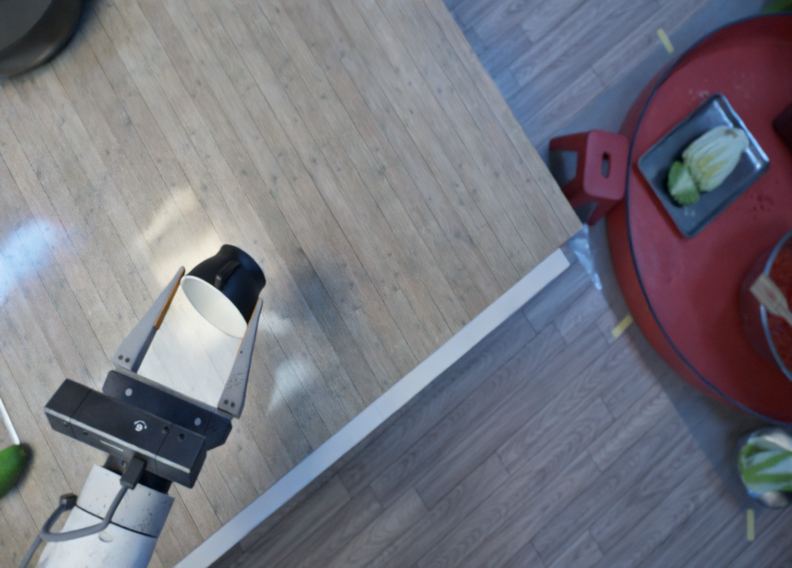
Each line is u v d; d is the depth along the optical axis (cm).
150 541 36.1
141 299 69.3
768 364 149.1
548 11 159.2
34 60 68.0
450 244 70.5
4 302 69.0
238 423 67.9
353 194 71.0
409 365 68.8
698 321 150.1
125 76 72.3
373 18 73.5
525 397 147.7
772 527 145.0
